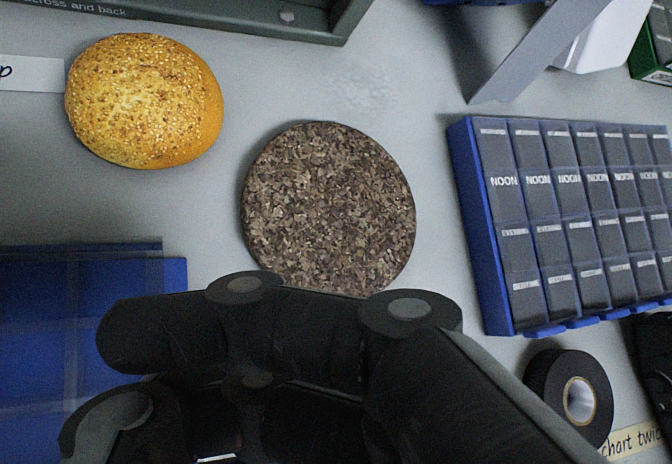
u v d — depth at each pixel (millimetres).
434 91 312
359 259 246
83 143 213
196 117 208
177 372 92
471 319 285
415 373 56
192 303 81
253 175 231
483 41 344
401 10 316
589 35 328
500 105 337
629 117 404
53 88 212
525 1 319
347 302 75
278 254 227
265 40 266
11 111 203
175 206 225
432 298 74
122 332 77
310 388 88
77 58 202
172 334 78
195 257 224
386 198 261
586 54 337
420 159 295
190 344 78
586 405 291
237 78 253
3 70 205
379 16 306
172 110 200
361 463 75
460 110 319
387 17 309
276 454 83
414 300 72
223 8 245
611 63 359
